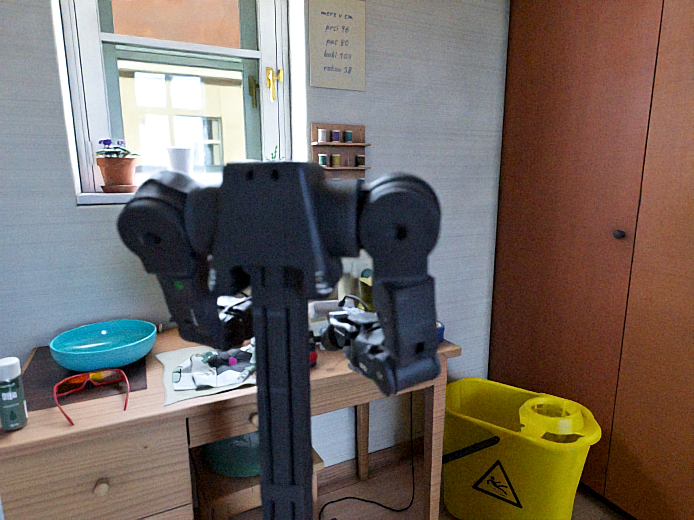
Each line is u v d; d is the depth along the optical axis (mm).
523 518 1413
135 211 519
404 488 1729
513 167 1815
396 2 1550
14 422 826
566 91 1568
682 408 1314
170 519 962
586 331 1579
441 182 1765
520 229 1810
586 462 1625
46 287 1233
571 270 1612
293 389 565
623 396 1475
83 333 1191
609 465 1543
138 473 914
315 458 1211
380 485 1747
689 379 1290
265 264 507
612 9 1398
